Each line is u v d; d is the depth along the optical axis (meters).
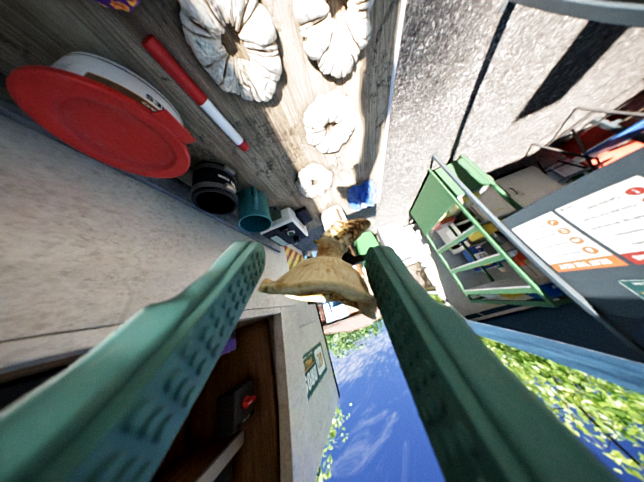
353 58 0.247
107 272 0.208
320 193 0.476
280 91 0.265
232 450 0.420
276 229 0.504
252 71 0.223
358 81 0.285
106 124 0.196
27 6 0.182
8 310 0.157
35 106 0.174
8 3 0.181
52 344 0.166
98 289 0.198
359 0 0.206
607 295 1.007
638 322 2.020
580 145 2.109
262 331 0.544
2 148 0.190
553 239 1.095
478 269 2.589
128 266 0.226
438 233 3.139
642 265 0.871
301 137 0.337
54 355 0.167
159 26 0.196
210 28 0.190
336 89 0.285
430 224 2.352
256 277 0.066
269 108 0.280
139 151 0.223
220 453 0.400
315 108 0.283
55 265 0.182
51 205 0.196
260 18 0.193
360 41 0.232
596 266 0.988
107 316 0.196
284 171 0.397
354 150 0.405
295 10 0.201
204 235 0.360
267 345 0.523
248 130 0.299
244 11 0.190
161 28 0.197
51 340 0.166
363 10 0.215
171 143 0.218
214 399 0.507
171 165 0.243
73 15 0.186
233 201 0.330
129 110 0.185
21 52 0.199
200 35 0.194
